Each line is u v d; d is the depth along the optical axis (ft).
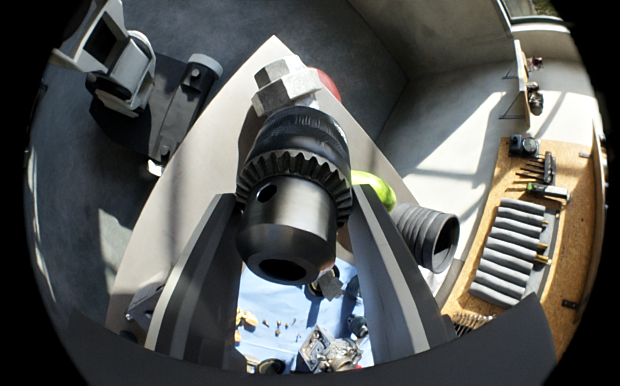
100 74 0.858
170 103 2.598
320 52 4.237
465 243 2.242
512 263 1.460
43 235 1.503
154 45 2.669
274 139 0.220
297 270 0.218
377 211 0.206
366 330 1.299
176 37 2.851
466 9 2.647
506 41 2.479
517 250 1.472
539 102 1.654
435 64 4.514
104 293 2.558
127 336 0.693
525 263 1.331
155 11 2.469
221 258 0.185
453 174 2.942
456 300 1.849
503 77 2.776
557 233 1.131
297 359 1.323
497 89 2.838
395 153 4.367
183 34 2.904
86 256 2.352
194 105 2.763
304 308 1.292
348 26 4.471
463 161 2.893
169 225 0.885
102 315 2.463
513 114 2.363
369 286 0.190
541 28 1.410
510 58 2.705
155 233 0.851
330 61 4.374
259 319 1.155
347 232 1.372
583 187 0.893
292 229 0.169
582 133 1.007
